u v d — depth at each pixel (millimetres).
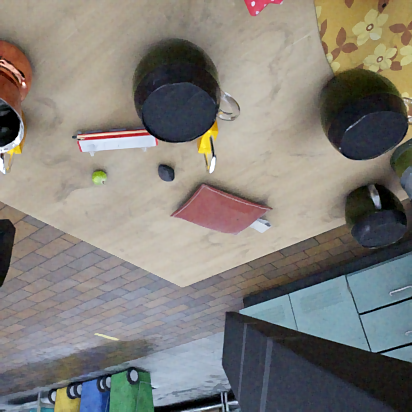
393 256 2598
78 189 599
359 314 2519
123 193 616
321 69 459
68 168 559
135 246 753
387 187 666
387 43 435
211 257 817
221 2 384
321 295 2712
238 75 456
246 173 603
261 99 488
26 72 389
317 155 583
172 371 4926
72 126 496
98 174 555
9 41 396
